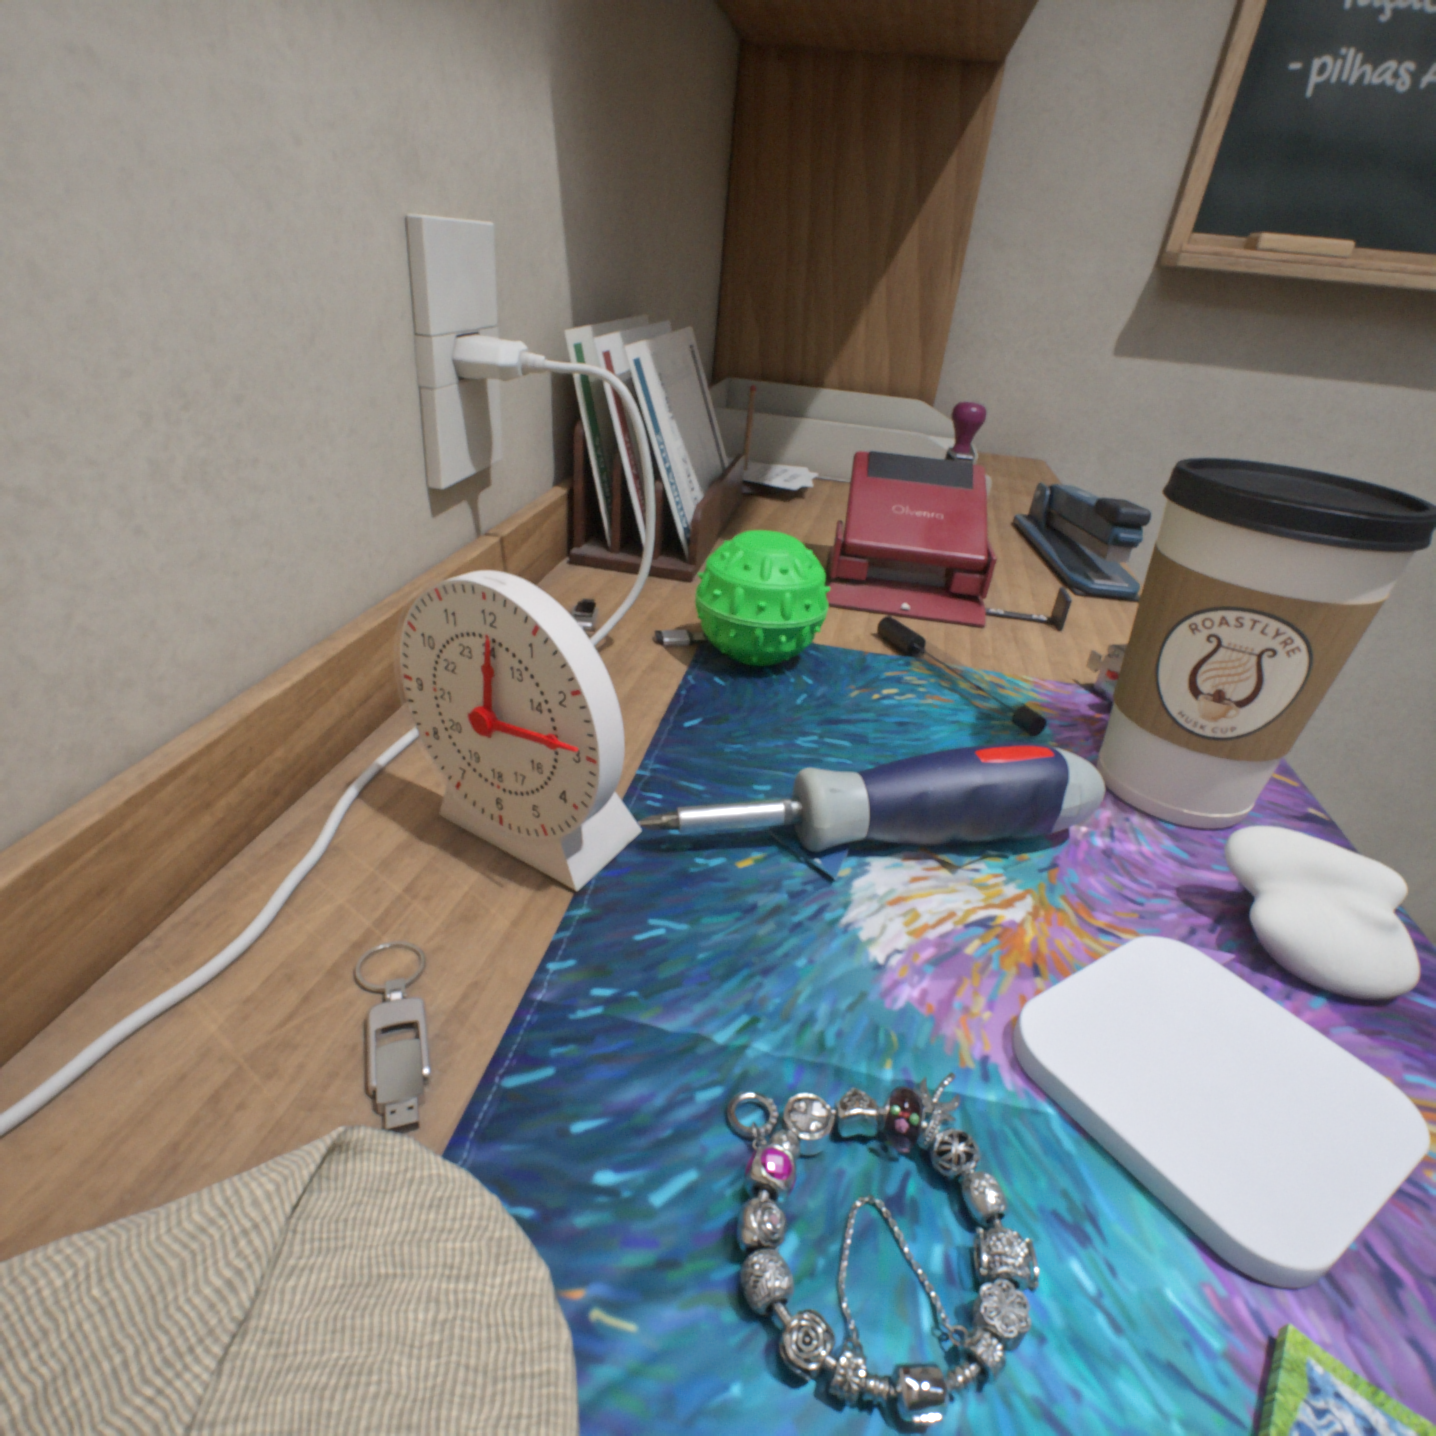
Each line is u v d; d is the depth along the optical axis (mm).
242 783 299
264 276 287
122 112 225
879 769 330
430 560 438
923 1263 199
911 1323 188
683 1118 227
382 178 343
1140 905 322
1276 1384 178
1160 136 947
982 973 284
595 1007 257
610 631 505
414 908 288
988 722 443
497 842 318
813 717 431
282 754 319
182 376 260
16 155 201
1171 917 317
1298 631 314
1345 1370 183
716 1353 179
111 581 247
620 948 279
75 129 214
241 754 296
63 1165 203
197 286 260
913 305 1039
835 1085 240
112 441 239
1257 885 303
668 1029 252
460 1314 179
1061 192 989
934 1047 255
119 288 233
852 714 438
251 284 282
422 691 306
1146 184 970
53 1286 168
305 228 303
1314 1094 239
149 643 265
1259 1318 195
